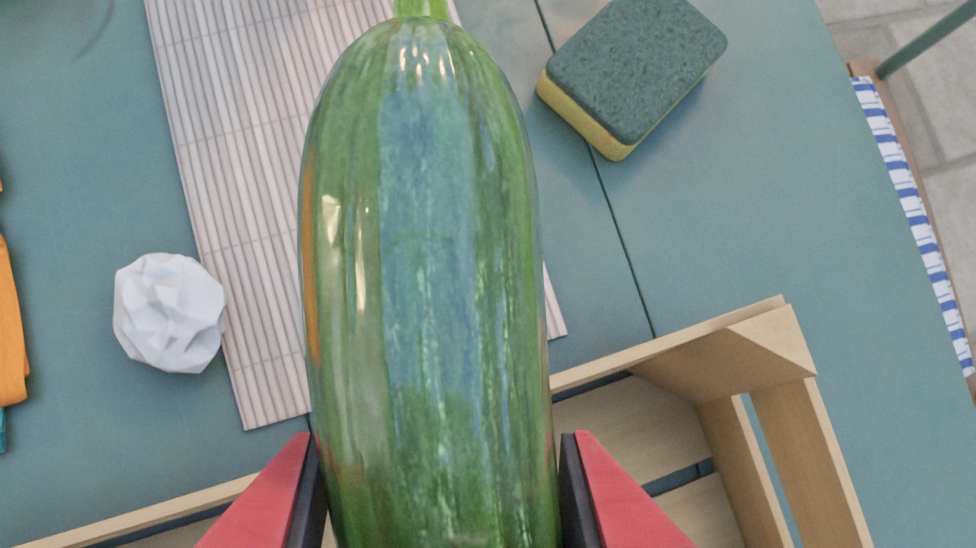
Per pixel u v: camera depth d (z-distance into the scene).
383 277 0.101
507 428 0.106
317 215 0.105
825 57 0.499
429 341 0.101
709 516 0.416
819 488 0.328
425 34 0.106
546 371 0.115
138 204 0.417
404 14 0.111
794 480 0.347
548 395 0.117
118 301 0.372
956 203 1.369
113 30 0.437
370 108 0.102
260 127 0.432
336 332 0.104
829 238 0.470
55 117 0.421
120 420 0.391
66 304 0.400
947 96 1.421
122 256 0.409
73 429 0.386
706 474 0.427
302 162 0.112
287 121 0.435
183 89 0.431
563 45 0.437
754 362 0.327
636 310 0.442
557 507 0.116
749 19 0.497
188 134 0.426
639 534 0.104
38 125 0.418
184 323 0.370
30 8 0.433
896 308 0.466
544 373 0.114
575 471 0.119
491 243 0.104
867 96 0.814
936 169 1.382
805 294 0.459
